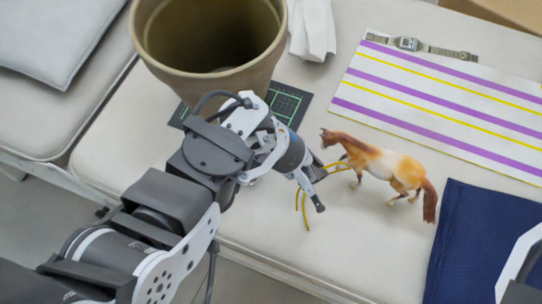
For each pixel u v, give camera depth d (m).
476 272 0.743
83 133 0.920
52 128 0.881
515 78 0.921
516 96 0.903
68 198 1.501
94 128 0.885
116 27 0.981
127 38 0.975
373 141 0.864
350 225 0.797
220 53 0.892
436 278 0.736
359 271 0.770
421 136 0.865
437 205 0.812
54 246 1.434
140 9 0.723
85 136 0.881
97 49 0.956
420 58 0.941
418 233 0.790
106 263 0.359
